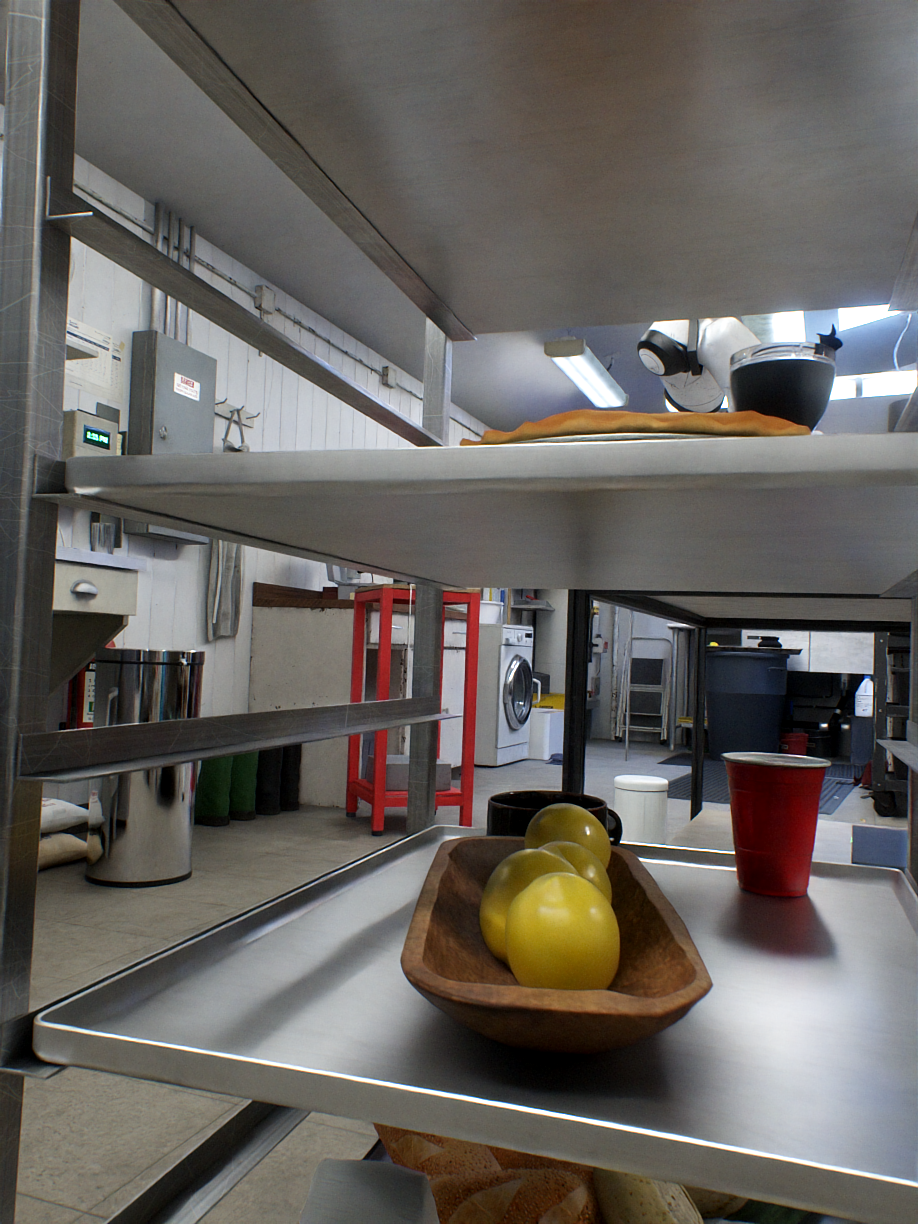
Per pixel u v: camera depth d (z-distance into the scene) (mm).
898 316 6474
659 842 3325
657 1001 450
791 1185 379
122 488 487
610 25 550
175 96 3197
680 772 6000
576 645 1626
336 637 4236
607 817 916
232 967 624
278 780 3965
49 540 504
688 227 798
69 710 3296
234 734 675
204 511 532
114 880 2718
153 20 559
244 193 3781
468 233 824
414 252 867
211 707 4140
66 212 509
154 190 3664
